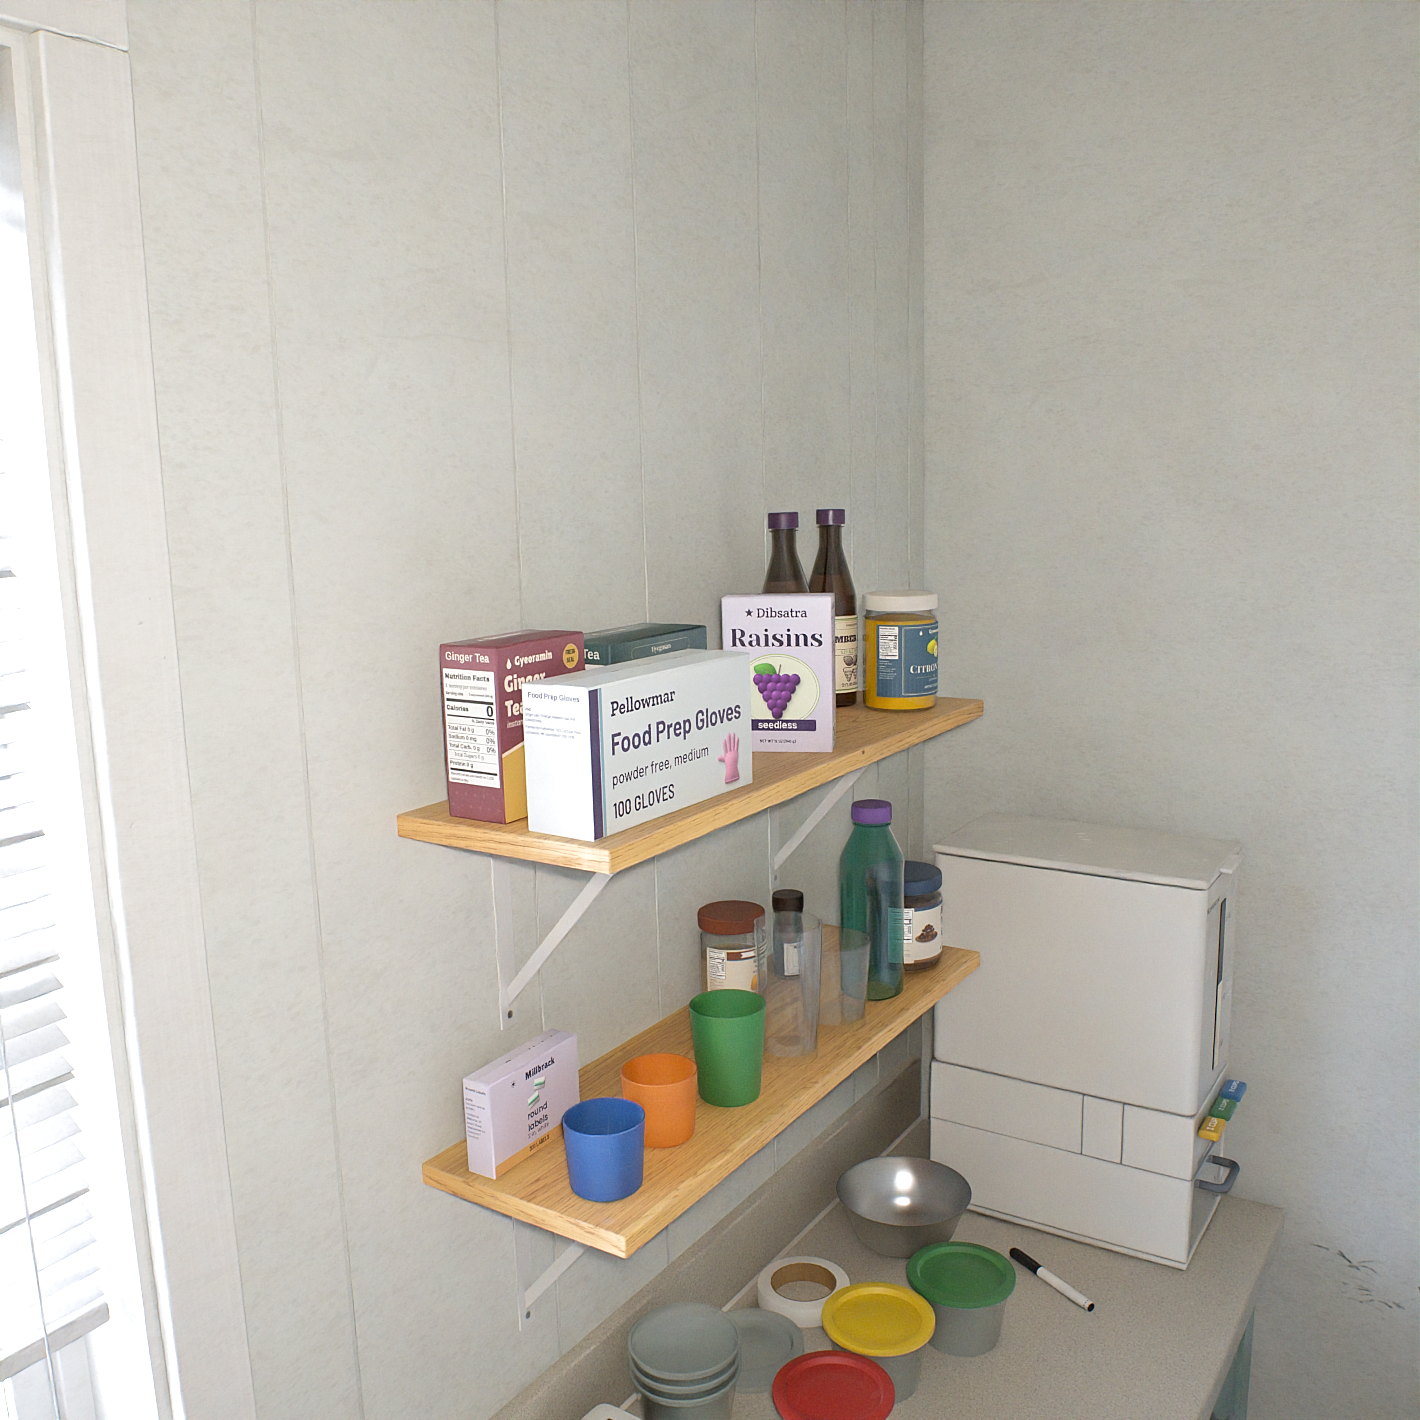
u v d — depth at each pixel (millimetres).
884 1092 1892
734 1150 1149
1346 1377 1760
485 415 1135
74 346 807
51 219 791
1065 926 1609
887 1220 1723
